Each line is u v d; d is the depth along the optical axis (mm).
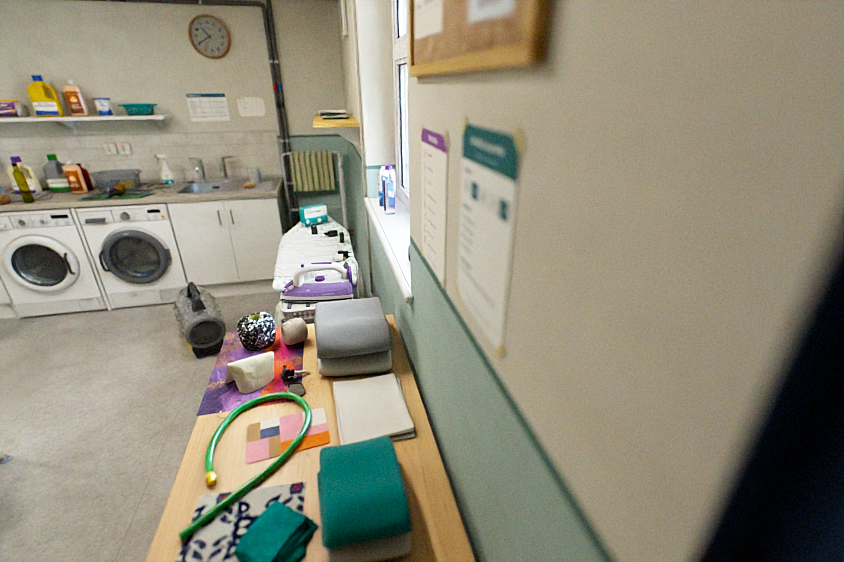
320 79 3583
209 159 3636
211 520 848
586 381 393
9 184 3383
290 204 3918
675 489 297
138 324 3200
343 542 733
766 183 214
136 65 3257
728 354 245
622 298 332
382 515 760
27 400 2426
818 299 150
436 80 785
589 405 392
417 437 1048
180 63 3315
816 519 186
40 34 3055
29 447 2109
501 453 639
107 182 3269
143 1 3080
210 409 1140
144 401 2415
